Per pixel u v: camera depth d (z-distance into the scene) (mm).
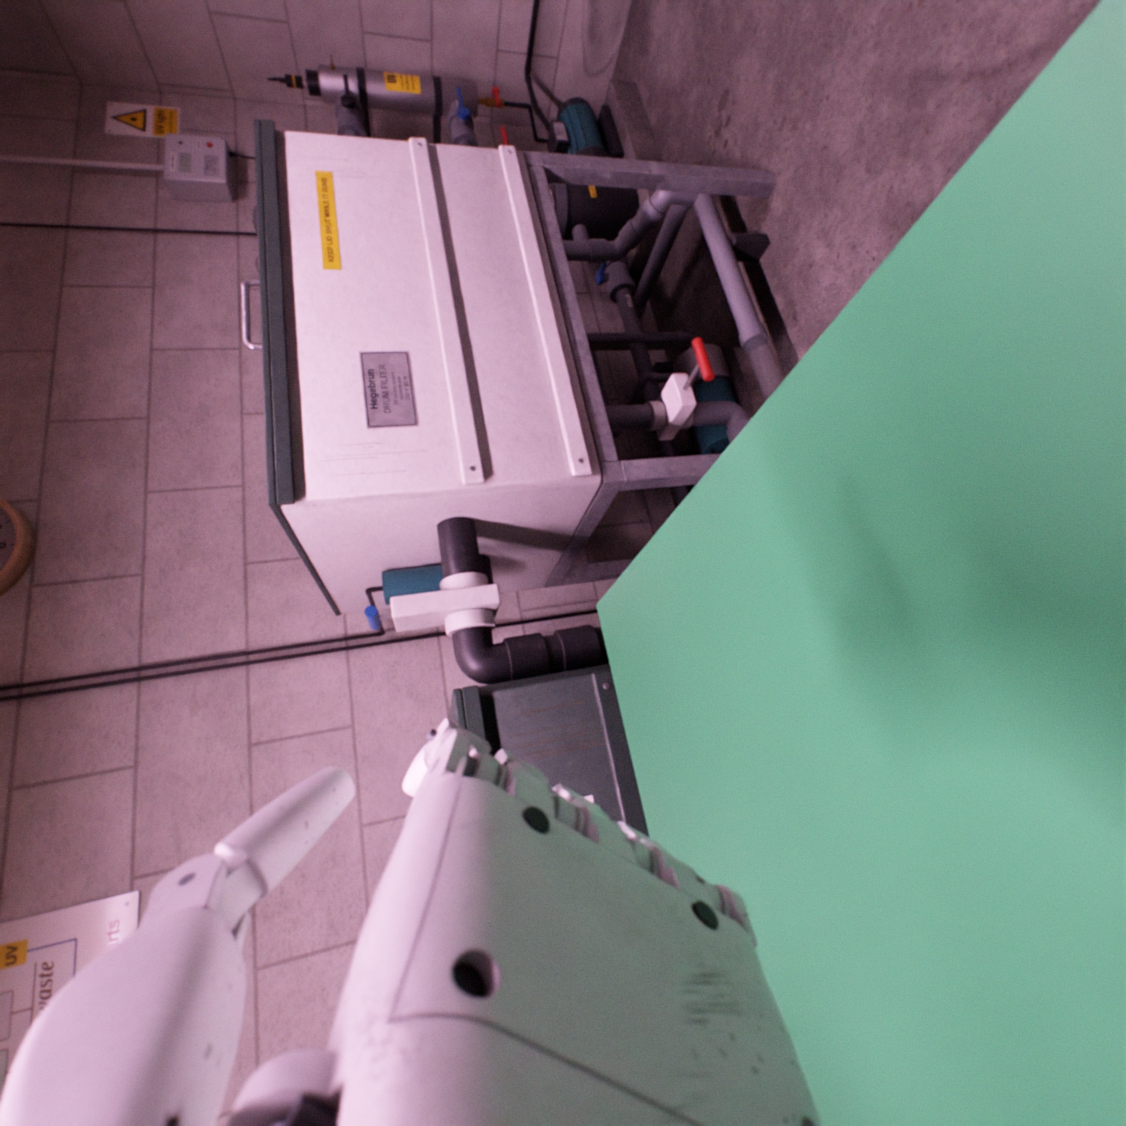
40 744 1237
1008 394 189
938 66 972
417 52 1993
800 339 1369
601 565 1527
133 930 1158
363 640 1463
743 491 341
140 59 1856
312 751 1348
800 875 331
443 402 955
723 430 1450
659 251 1702
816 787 308
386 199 1084
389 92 1874
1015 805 203
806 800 318
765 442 316
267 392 878
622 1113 67
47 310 1585
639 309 1908
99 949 1136
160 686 1326
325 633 1448
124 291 1657
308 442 876
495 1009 69
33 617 1318
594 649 948
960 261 199
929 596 227
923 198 1026
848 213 1190
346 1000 76
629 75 2058
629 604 545
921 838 244
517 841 98
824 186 1243
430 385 961
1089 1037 188
